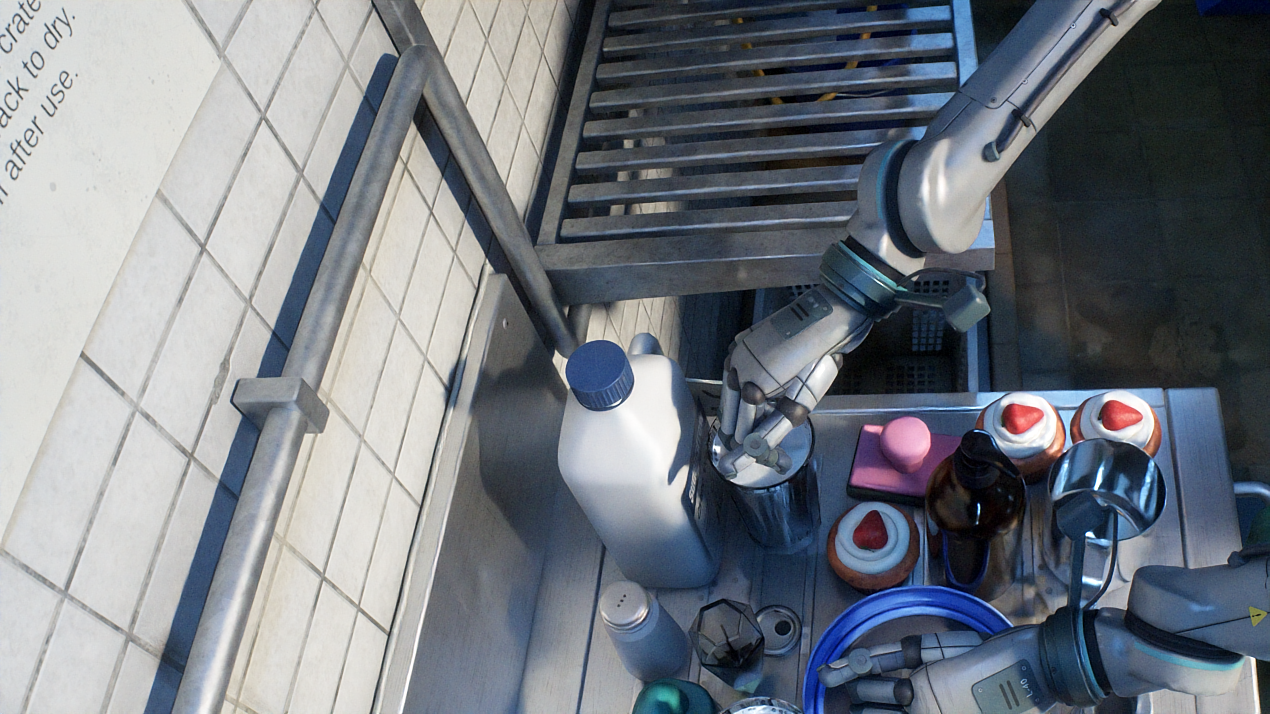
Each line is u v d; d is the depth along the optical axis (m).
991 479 0.733
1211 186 2.024
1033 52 0.699
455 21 0.883
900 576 0.843
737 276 0.948
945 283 2.016
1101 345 1.904
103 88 0.490
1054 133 2.203
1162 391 0.914
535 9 1.060
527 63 1.037
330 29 0.698
